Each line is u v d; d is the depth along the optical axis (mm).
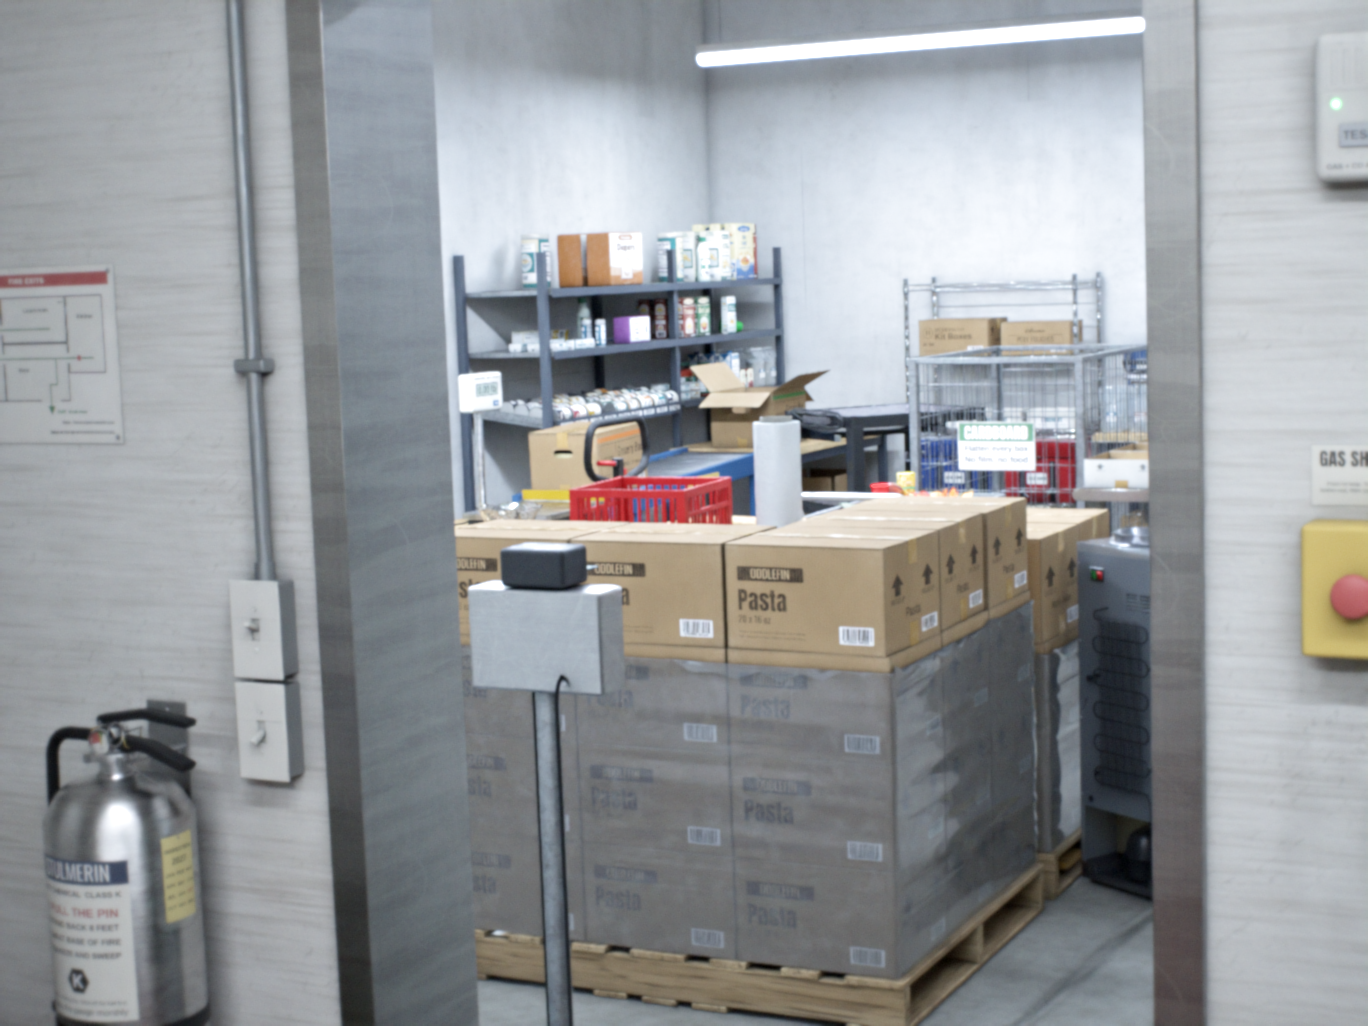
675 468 9406
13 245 2669
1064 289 10682
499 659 3567
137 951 2502
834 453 10478
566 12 10107
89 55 2582
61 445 2671
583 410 9390
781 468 5657
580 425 8860
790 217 11292
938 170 10903
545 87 9950
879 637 4714
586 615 3484
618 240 9684
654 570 4951
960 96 10807
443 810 2664
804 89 11176
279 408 2515
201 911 2587
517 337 9572
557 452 8684
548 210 9995
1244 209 1997
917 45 9537
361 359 2494
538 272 9102
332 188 2438
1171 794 2079
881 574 4695
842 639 4757
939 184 10909
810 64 11145
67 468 2671
